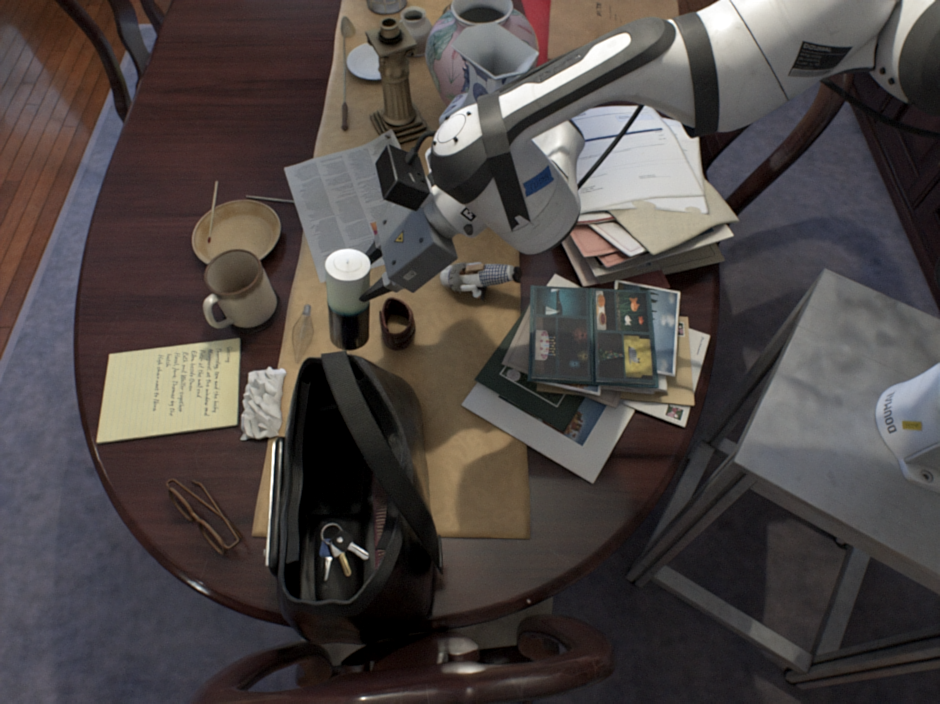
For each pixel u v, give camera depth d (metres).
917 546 0.860
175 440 0.973
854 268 2.043
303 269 1.123
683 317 1.058
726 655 1.502
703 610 1.437
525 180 0.667
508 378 1.007
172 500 0.918
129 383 1.014
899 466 0.914
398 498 0.717
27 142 2.372
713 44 0.578
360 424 0.705
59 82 2.535
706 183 1.117
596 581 1.587
